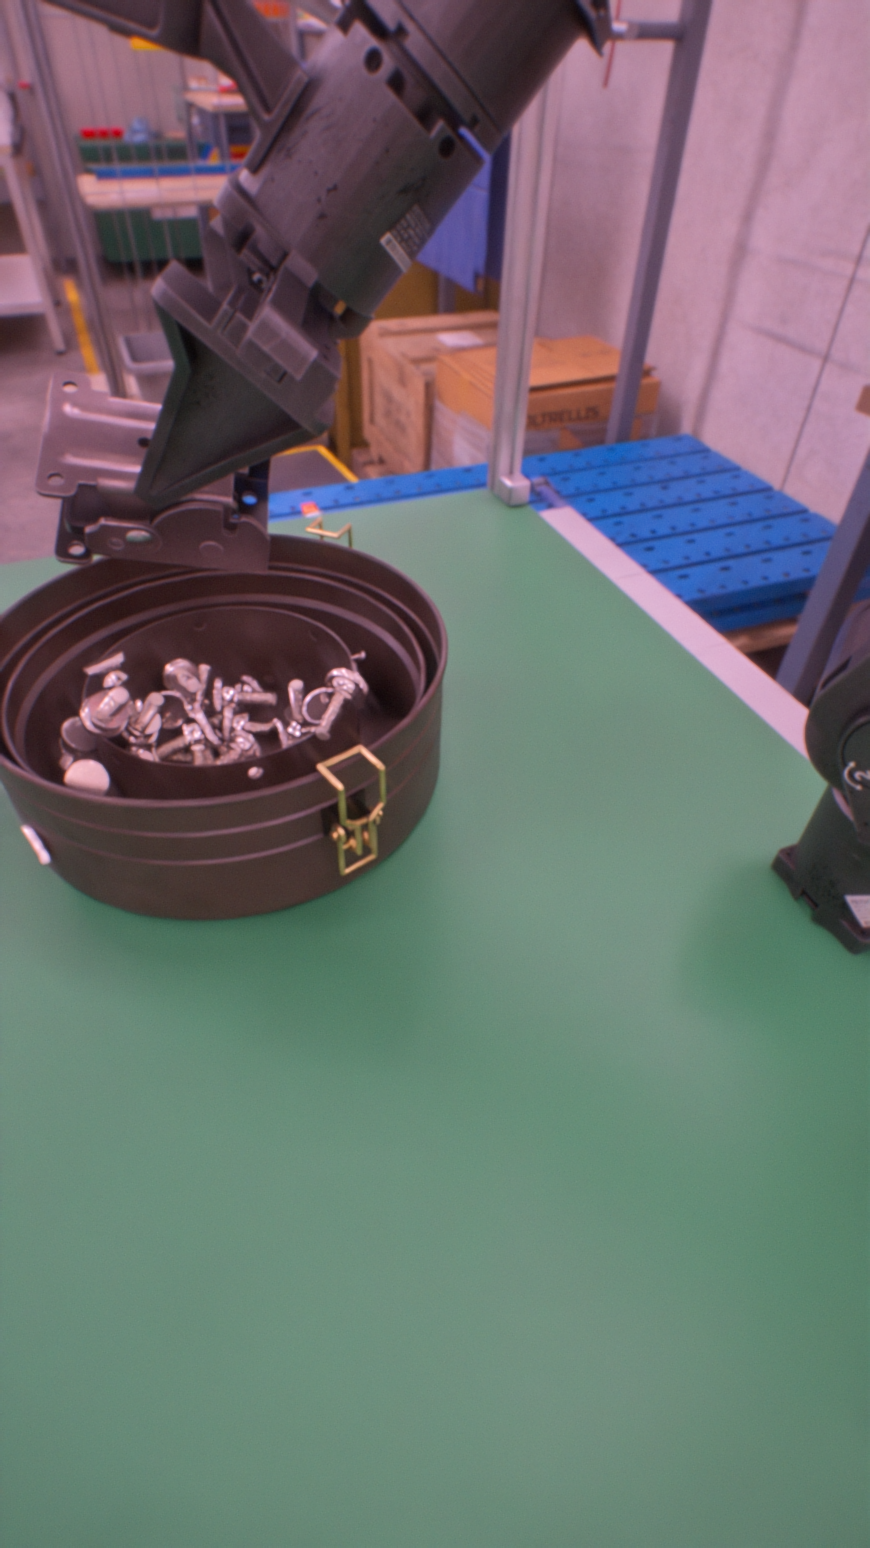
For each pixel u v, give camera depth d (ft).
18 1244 0.823
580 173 6.725
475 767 1.352
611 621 1.684
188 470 0.942
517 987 1.047
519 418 1.987
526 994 1.040
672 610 1.737
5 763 0.979
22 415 10.438
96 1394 0.735
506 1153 0.894
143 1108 0.926
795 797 1.309
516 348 1.867
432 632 1.274
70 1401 0.731
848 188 4.522
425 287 8.060
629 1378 0.748
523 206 1.672
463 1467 0.701
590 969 1.068
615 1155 0.894
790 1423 0.726
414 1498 0.686
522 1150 0.897
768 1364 0.757
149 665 1.363
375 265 0.841
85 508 1.078
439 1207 0.853
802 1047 0.991
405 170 0.776
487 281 8.232
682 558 4.525
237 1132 0.908
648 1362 0.757
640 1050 0.985
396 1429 0.719
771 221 5.059
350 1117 0.921
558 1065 0.970
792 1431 0.722
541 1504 0.684
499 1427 0.721
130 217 15.230
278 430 0.881
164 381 8.103
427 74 0.735
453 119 0.793
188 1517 0.676
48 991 1.035
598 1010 1.024
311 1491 0.689
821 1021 1.017
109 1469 0.697
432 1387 0.742
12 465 9.289
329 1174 0.876
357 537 1.941
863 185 4.435
